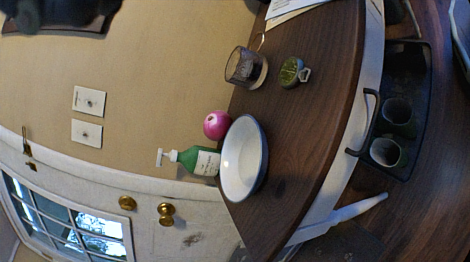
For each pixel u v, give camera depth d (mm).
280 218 194
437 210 210
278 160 230
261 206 238
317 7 192
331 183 223
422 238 225
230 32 419
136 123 407
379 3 169
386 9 451
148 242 525
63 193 360
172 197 481
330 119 161
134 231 491
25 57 196
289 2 255
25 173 270
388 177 534
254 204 256
